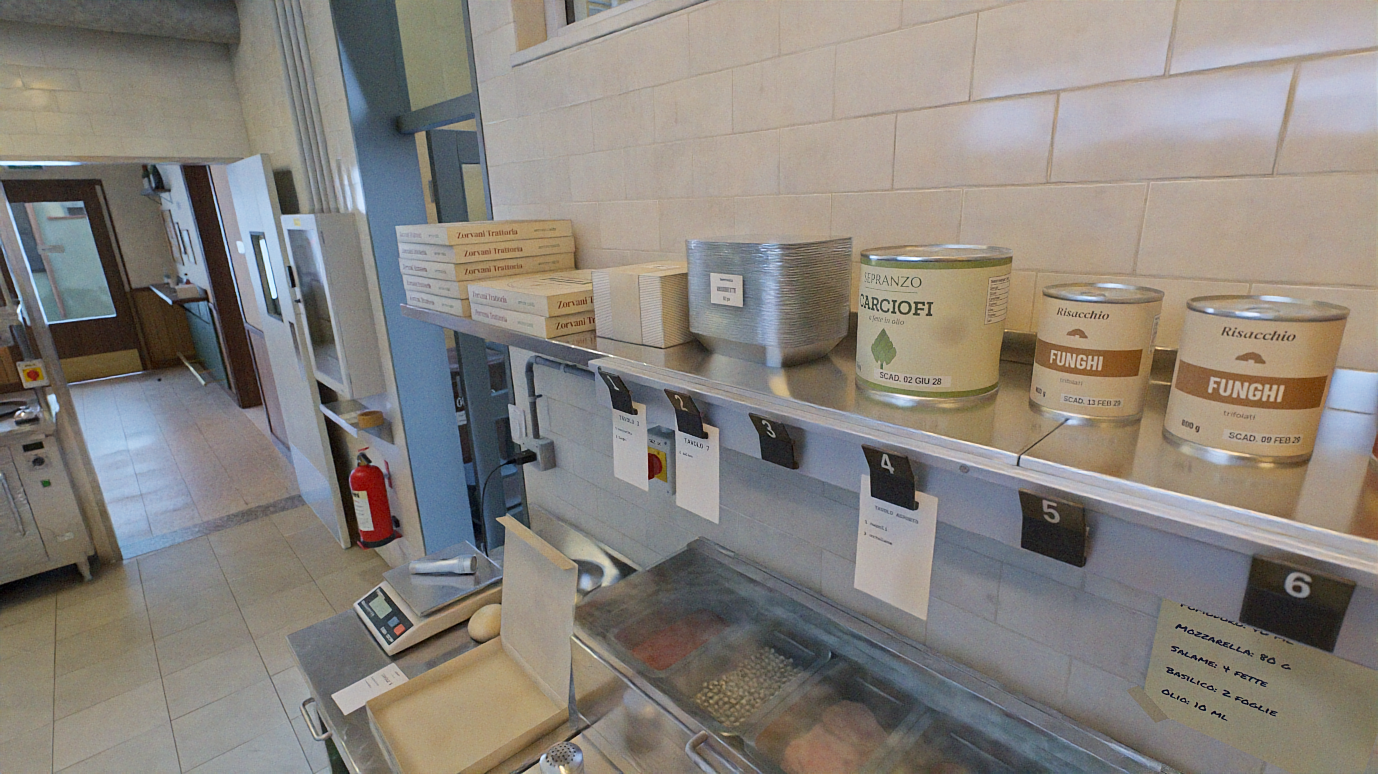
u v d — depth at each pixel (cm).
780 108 100.7
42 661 279.4
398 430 280.3
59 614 312.4
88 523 347.5
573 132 141.0
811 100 96.4
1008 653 93.0
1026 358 80.7
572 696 130.6
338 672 139.9
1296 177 60.7
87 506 345.9
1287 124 60.3
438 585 156.9
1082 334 59.1
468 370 285.3
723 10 104.5
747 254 80.3
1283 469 49.2
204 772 220.5
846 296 84.9
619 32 123.4
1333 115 58.0
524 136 155.6
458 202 268.9
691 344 98.6
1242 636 71.5
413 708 128.7
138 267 780.0
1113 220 72.0
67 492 323.0
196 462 498.8
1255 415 49.9
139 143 333.2
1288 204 61.4
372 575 335.3
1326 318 47.0
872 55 88.0
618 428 94.6
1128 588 79.3
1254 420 50.0
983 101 79.1
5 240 307.0
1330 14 56.8
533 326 109.2
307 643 149.7
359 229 258.9
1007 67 76.3
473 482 358.4
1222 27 62.0
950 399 67.2
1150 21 65.9
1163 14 65.0
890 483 60.6
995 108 78.2
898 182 89.3
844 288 84.2
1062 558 50.8
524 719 124.9
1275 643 69.5
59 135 313.0
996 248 71.6
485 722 124.6
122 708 250.8
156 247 788.0
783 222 105.1
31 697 258.5
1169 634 76.8
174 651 282.6
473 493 360.2
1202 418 52.5
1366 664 39.9
